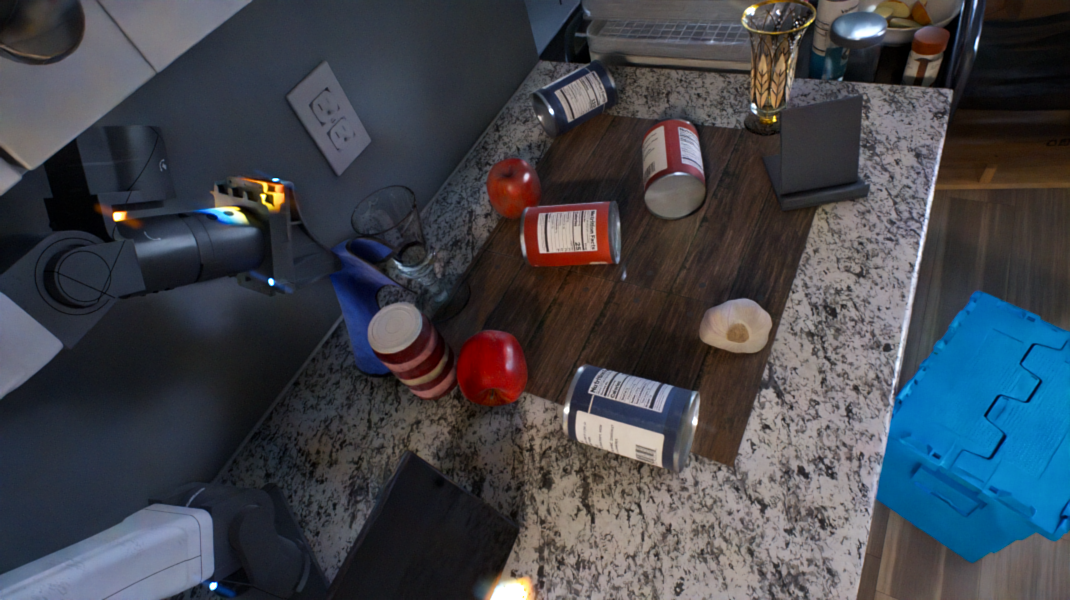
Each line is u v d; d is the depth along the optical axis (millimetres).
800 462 528
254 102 597
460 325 715
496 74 946
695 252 700
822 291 630
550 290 716
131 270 384
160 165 416
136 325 548
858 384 559
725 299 650
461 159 920
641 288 686
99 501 557
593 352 647
